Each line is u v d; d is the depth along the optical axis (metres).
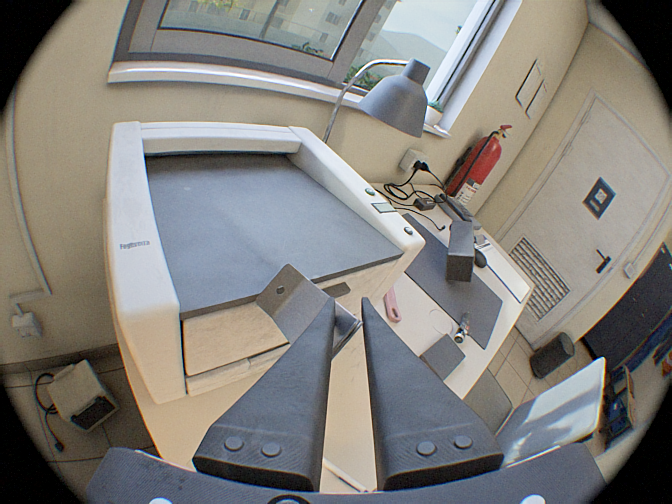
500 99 1.152
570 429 0.399
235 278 0.231
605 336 2.300
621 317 2.115
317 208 0.386
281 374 0.084
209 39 0.427
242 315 0.233
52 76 0.213
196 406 0.304
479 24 0.809
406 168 1.057
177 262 0.220
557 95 1.542
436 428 0.056
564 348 1.593
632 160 1.151
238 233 0.283
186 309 0.187
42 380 0.529
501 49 0.851
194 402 0.307
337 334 0.159
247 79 0.484
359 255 0.324
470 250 0.711
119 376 0.784
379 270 0.350
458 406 0.063
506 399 0.892
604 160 1.370
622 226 1.333
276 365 0.090
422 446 0.050
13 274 0.346
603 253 1.498
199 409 0.303
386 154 0.989
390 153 0.998
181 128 0.354
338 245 0.327
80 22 0.181
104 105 0.347
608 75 1.081
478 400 0.838
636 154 1.103
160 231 0.242
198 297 0.200
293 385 0.078
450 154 1.268
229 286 0.222
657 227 1.034
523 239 2.056
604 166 1.382
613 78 1.051
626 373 1.751
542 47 0.980
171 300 0.174
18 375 0.436
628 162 1.188
